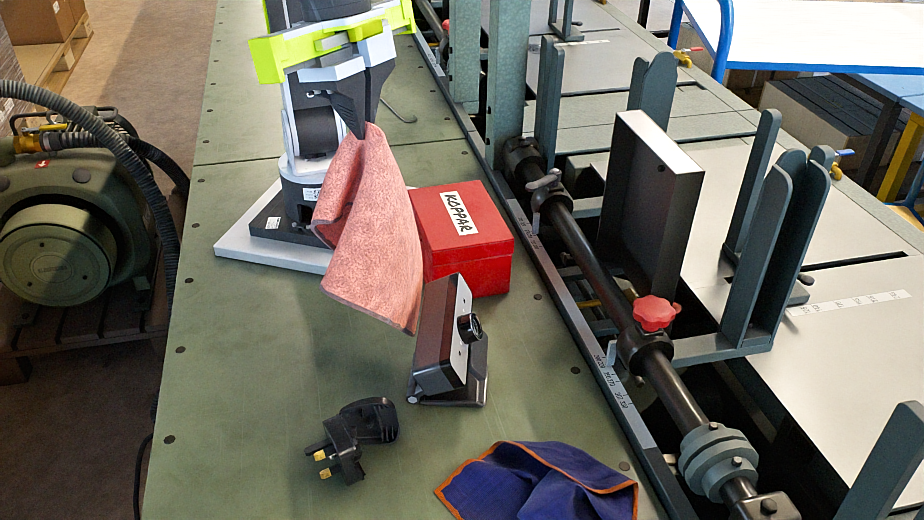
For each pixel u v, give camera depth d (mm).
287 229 879
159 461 632
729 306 699
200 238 917
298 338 764
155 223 2067
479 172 1063
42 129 1772
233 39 1532
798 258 643
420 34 1529
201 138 1148
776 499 524
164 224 1845
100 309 1959
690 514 578
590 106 1261
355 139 613
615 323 720
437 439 654
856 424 672
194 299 816
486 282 809
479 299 819
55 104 1688
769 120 774
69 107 1705
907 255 897
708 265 876
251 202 989
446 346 619
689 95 1303
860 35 1630
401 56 1455
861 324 788
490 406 687
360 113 590
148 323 1913
